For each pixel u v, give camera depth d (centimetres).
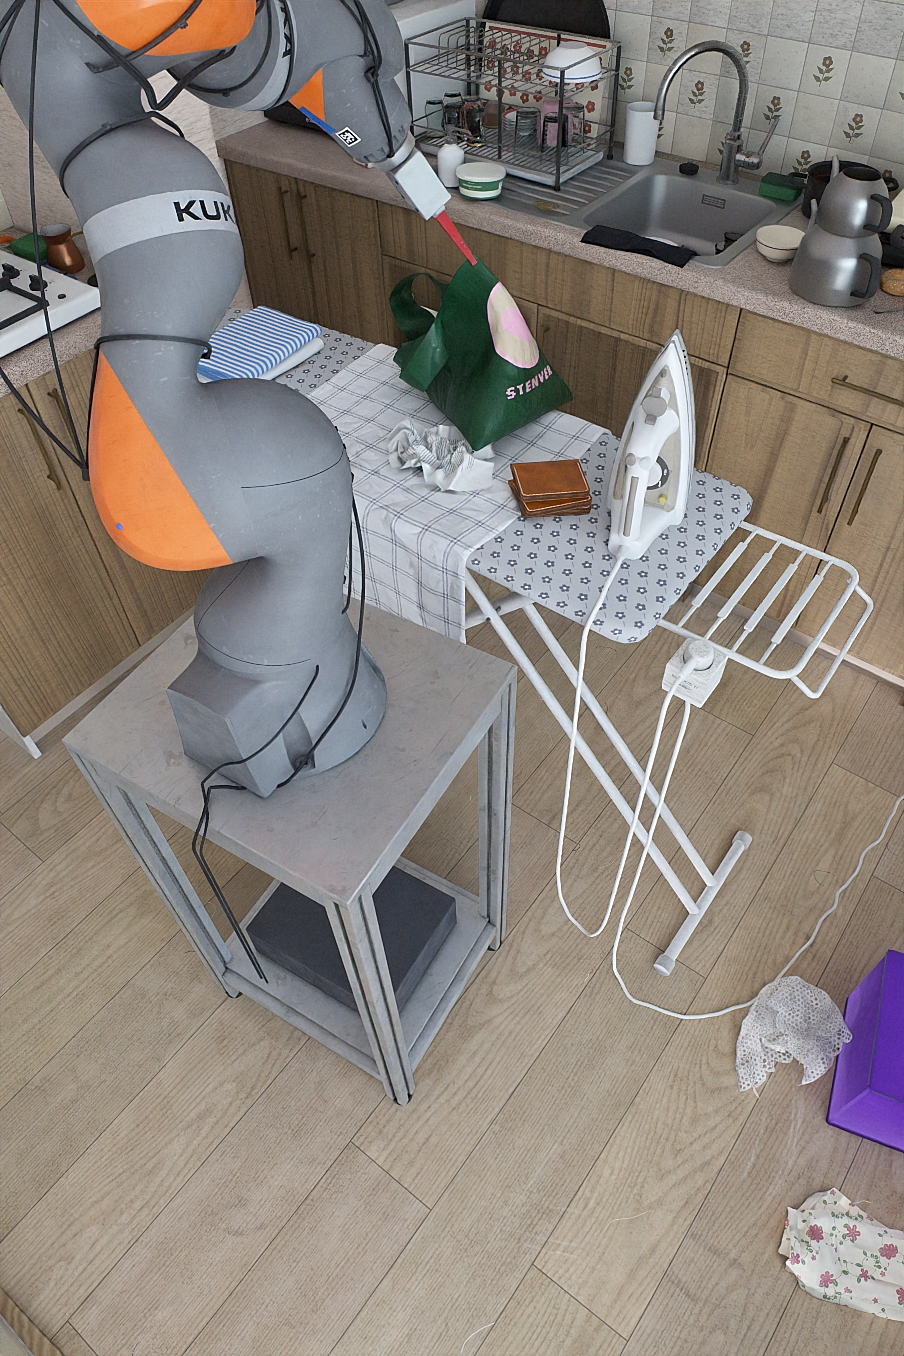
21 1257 146.3
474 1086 164.1
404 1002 158.7
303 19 88.5
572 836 198.3
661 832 198.3
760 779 206.8
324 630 95.2
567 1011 172.8
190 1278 144.3
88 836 201.0
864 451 181.2
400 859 180.1
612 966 178.5
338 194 224.4
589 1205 150.5
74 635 205.0
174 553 80.0
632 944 181.4
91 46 69.6
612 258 186.5
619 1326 138.7
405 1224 149.3
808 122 197.3
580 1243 146.7
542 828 199.8
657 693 224.4
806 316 168.6
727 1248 145.4
